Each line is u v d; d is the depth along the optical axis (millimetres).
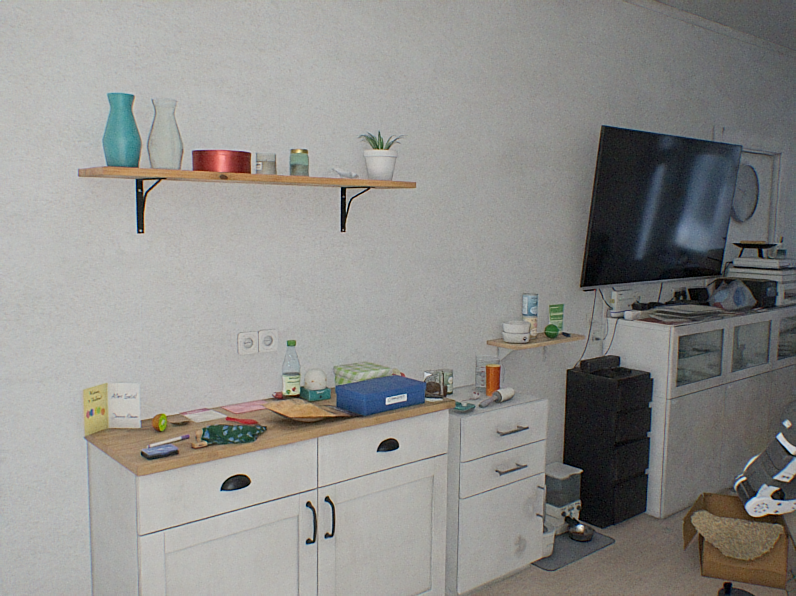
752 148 5125
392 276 3171
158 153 2469
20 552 2308
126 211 2420
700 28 4571
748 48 4983
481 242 3502
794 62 5446
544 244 3802
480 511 3071
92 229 2356
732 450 4411
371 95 3010
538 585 3265
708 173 4422
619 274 4035
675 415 3942
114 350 2437
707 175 4420
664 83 4372
